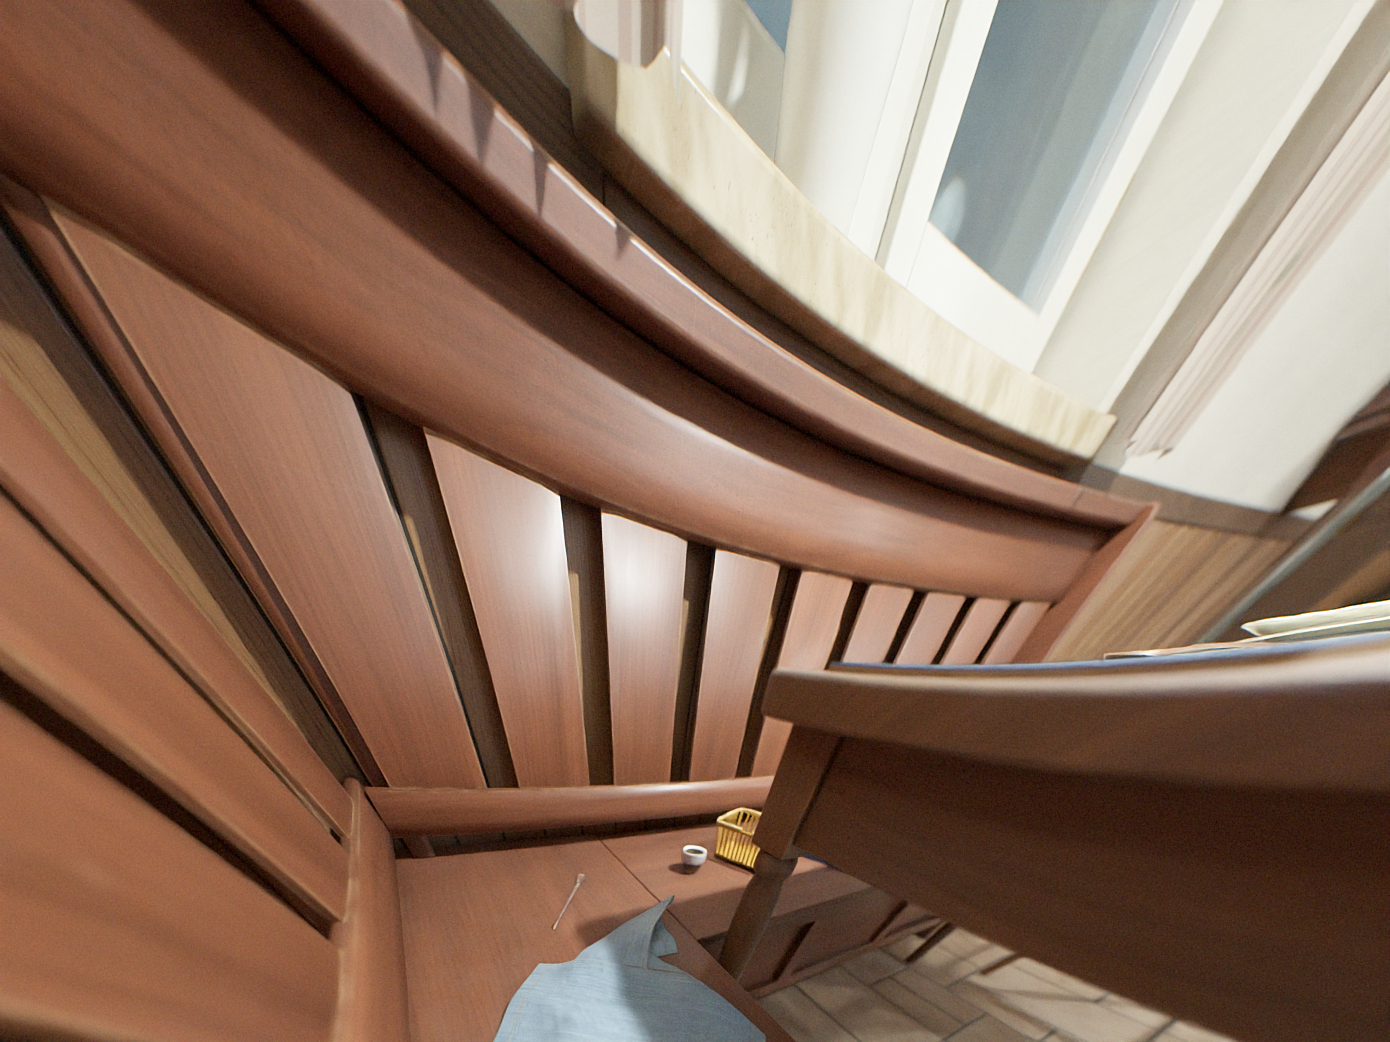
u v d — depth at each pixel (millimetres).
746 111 497
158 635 276
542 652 497
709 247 424
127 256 317
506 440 401
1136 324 727
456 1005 374
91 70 297
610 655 537
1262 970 171
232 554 379
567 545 484
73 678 186
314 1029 196
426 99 320
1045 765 172
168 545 388
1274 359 894
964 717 189
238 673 344
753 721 781
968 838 227
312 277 336
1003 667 217
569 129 375
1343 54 655
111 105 301
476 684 522
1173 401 735
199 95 307
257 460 358
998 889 222
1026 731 174
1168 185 708
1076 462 772
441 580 454
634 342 414
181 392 338
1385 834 150
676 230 416
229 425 348
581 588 512
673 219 409
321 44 309
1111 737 158
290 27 309
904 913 1029
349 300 344
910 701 205
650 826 838
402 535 427
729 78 484
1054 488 735
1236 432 966
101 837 152
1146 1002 195
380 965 291
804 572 612
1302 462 1155
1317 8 645
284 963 200
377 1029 242
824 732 275
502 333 377
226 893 189
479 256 360
